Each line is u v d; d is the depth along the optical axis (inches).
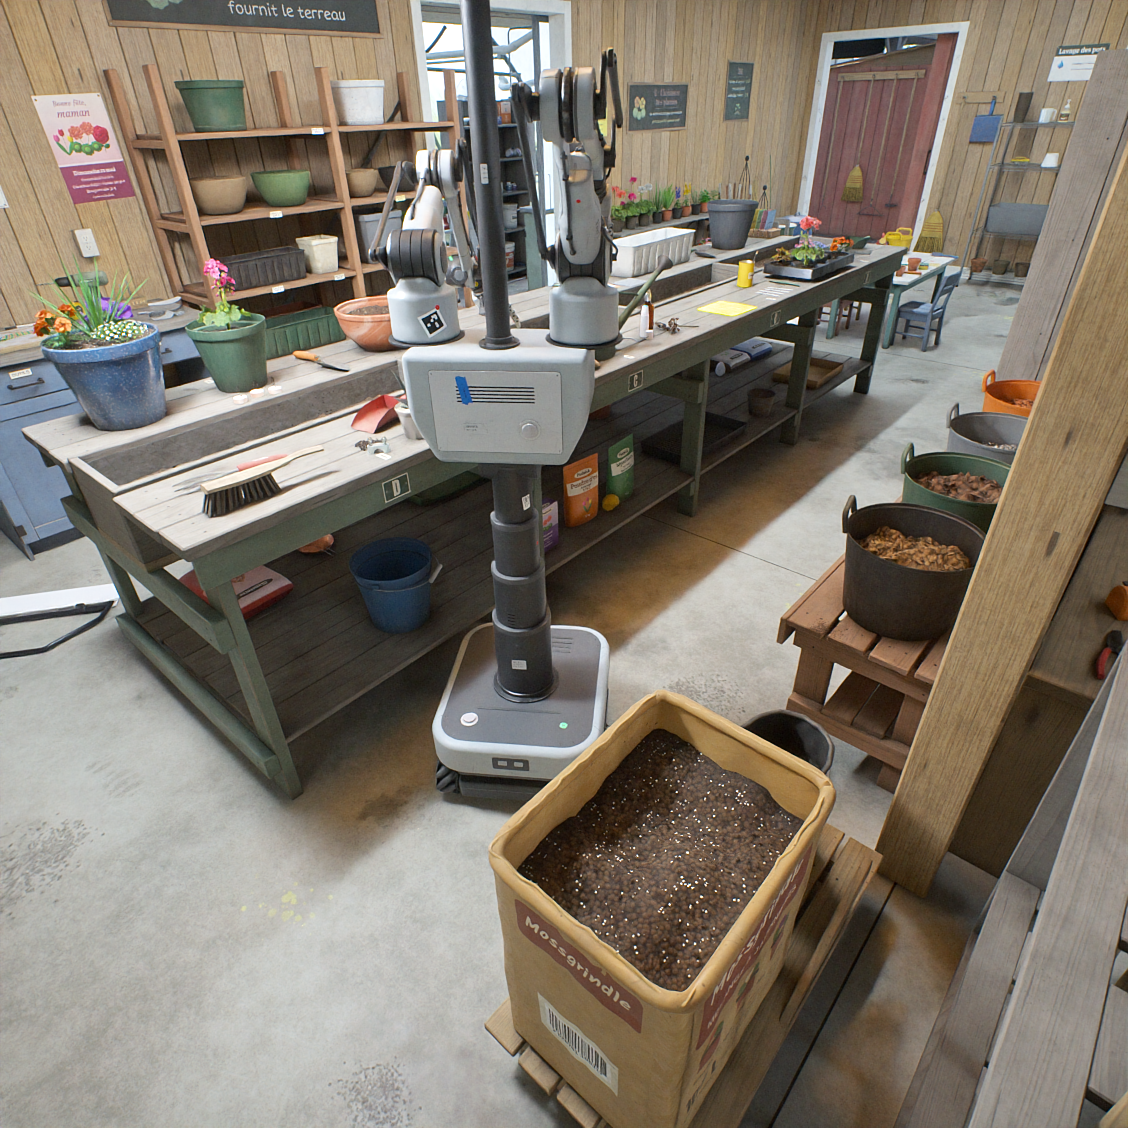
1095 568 71.53
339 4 150.82
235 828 77.59
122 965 65.40
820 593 78.38
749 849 47.64
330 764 84.84
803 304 135.19
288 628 93.35
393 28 161.38
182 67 133.86
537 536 71.02
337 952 65.93
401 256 57.06
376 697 94.28
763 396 152.86
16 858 75.11
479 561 105.91
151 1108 55.94
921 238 297.19
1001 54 258.44
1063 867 32.29
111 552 80.59
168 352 128.12
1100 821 34.27
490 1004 61.80
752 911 39.30
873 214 373.83
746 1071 52.70
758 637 102.83
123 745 88.19
